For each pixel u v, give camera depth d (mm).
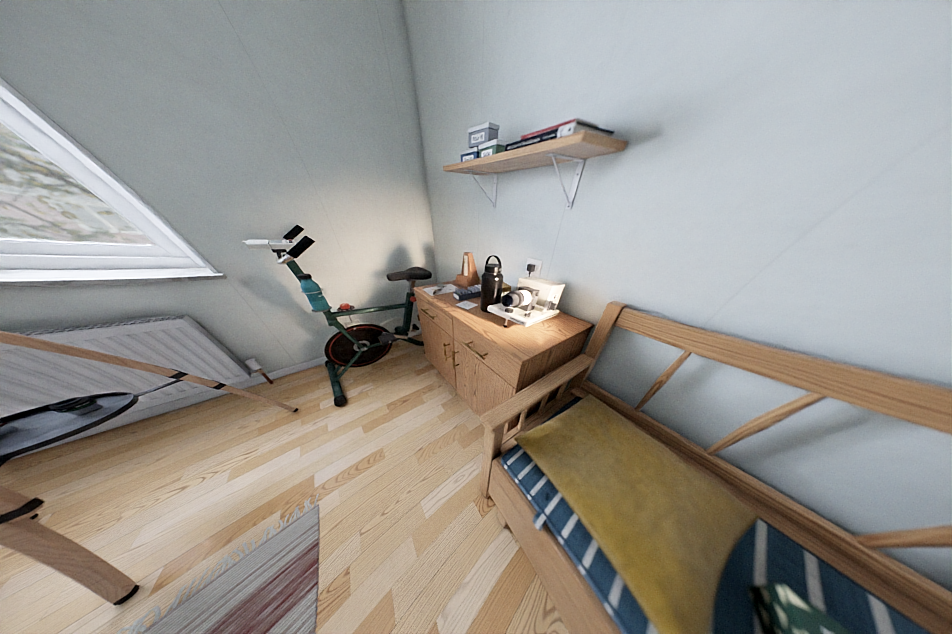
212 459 1114
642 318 679
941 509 542
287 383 1506
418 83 1211
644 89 586
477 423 1245
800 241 494
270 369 1506
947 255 434
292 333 1463
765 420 583
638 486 545
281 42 997
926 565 590
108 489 1062
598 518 506
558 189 799
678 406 755
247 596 788
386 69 1164
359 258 1458
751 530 588
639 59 585
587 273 820
